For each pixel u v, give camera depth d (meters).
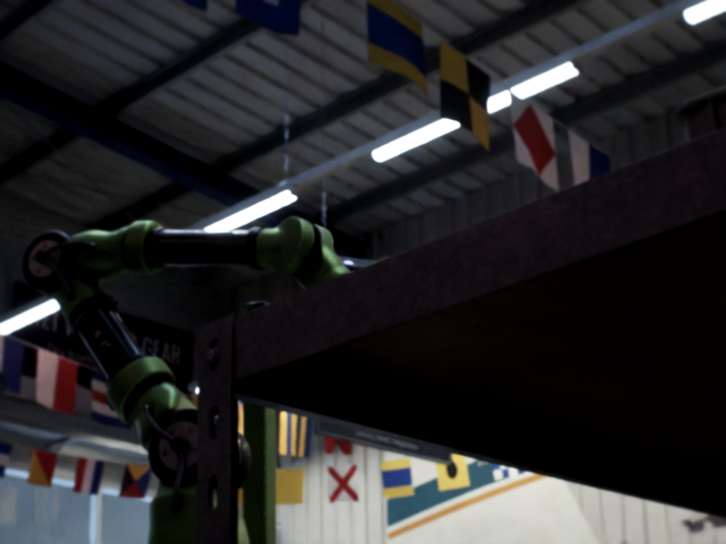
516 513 11.343
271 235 1.499
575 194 0.783
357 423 1.067
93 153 12.374
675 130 11.315
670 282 0.911
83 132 11.389
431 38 10.601
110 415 10.783
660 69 10.821
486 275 0.816
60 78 11.262
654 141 11.443
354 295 0.892
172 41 10.814
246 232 1.519
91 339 1.534
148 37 10.716
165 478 1.418
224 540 0.917
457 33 10.594
